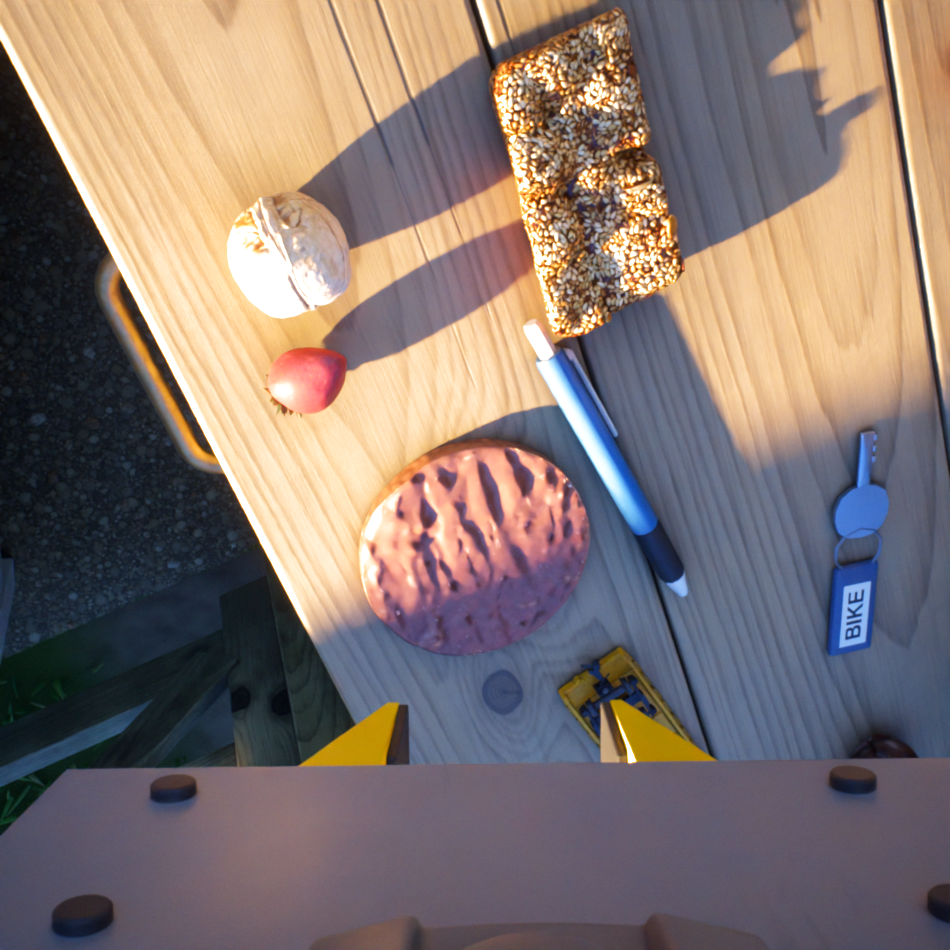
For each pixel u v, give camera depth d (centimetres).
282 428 40.7
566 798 15.0
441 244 39.4
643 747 21.1
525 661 47.7
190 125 35.8
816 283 43.9
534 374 42.4
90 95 34.7
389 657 45.8
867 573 50.0
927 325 46.4
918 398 47.4
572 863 13.1
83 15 33.8
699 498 46.6
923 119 42.3
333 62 36.1
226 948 11.4
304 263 34.9
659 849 13.5
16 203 121.5
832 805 14.7
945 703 55.3
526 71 35.8
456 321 40.7
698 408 44.8
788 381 45.4
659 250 39.6
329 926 11.8
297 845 13.7
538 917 11.9
